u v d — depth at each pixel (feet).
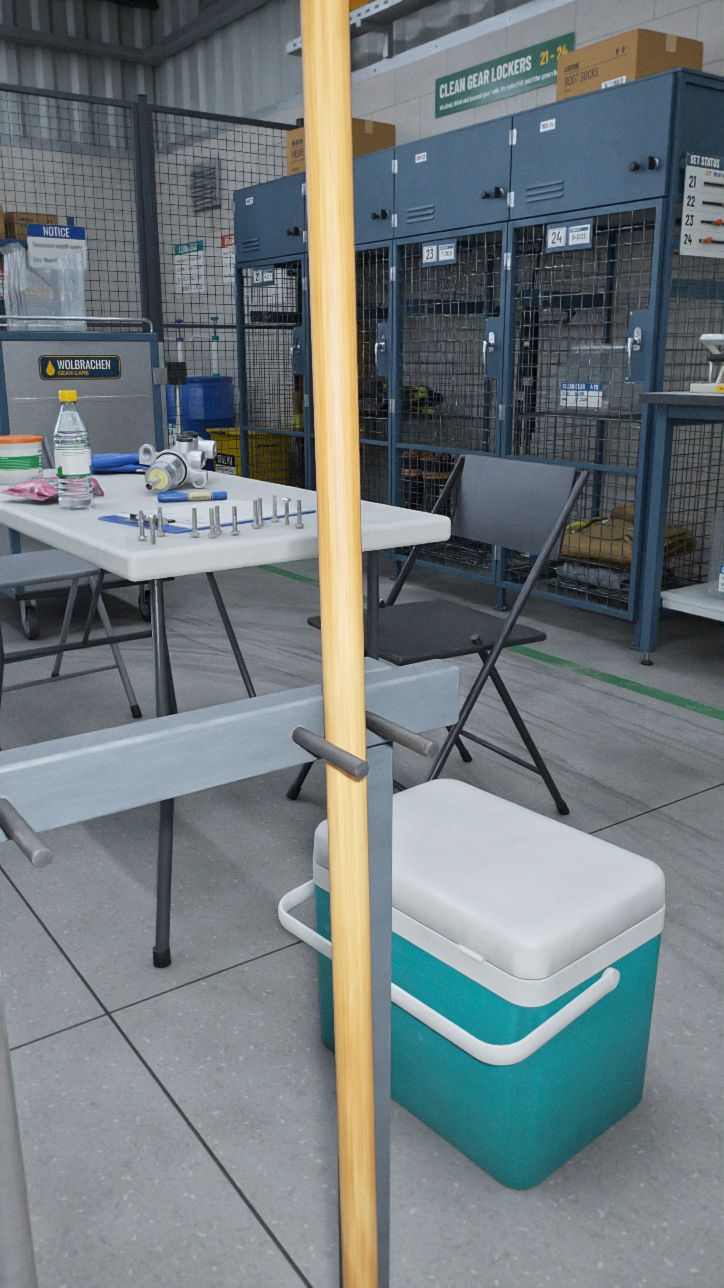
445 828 4.791
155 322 17.995
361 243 14.975
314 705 1.954
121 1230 4.015
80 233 16.951
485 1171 4.300
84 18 23.387
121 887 6.615
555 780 8.265
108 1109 4.661
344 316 1.743
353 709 1.910
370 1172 2.163
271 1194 4.185
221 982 5.606
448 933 4.173
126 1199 4.163
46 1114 4.632
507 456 13.116
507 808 5.001
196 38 22.423
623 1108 4.578
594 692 10.426
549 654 11.761
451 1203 4.138
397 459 15.102
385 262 17.479
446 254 13.456
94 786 1.725
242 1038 5.145
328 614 1.871
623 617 11.923
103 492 6.801
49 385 11.674
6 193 22.805
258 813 7.682
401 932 4.405
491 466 7.682
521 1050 3.827
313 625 7.488
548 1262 3.867
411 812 4.960
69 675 9.479
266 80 20.778
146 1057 5.007
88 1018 5.304
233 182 21.366
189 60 23.232
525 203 12.204
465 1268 3.843
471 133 12.765
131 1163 4.349
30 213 22.040
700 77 10.474
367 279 18.099
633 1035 4.486
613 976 4.166
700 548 13.181
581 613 13.633
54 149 23.226
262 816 7.632
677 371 13.052
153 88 24.596
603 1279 3.796
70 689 10.569
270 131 19.919
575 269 14.170
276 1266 3.854
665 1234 3.989
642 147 10.731
